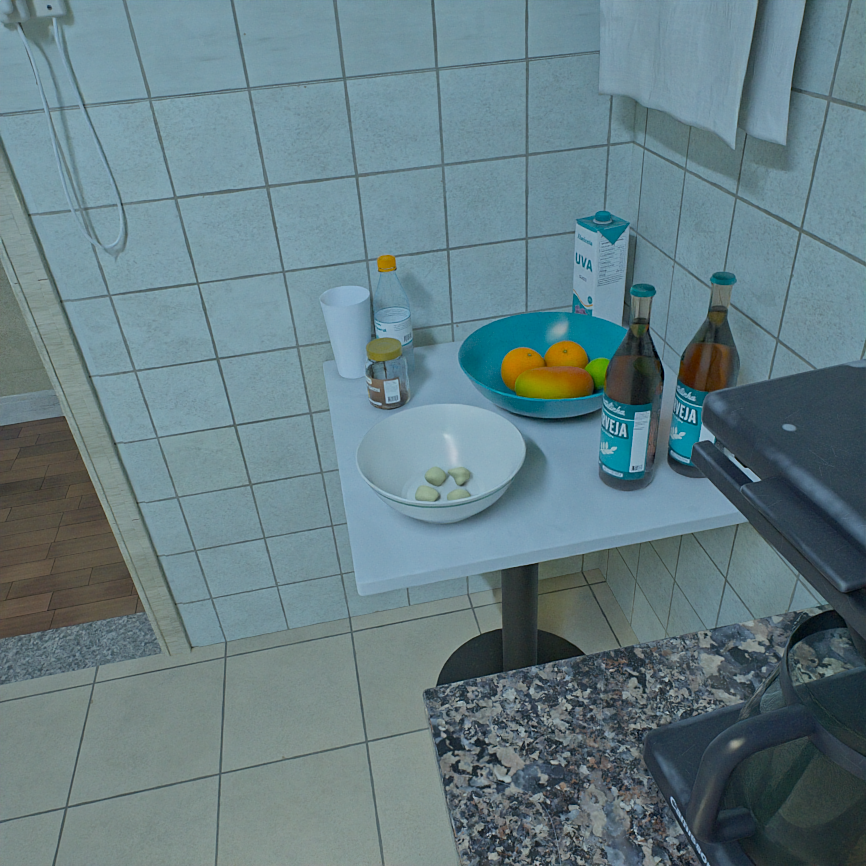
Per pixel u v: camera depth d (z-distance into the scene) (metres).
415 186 1.283
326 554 1.697
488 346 1.283
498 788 0.503
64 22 1.063
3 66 1.077
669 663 0.577
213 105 1.154
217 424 1.460
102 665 1.752
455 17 1.157
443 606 1.833
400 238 1.328
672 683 0.562
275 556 1.671
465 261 1.376
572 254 1.411
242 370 1.407
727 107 0.866
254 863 1.351
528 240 1.378
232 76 1.141
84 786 1.499
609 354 1.255
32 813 1.459
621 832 0.474
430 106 1.217
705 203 1.114
